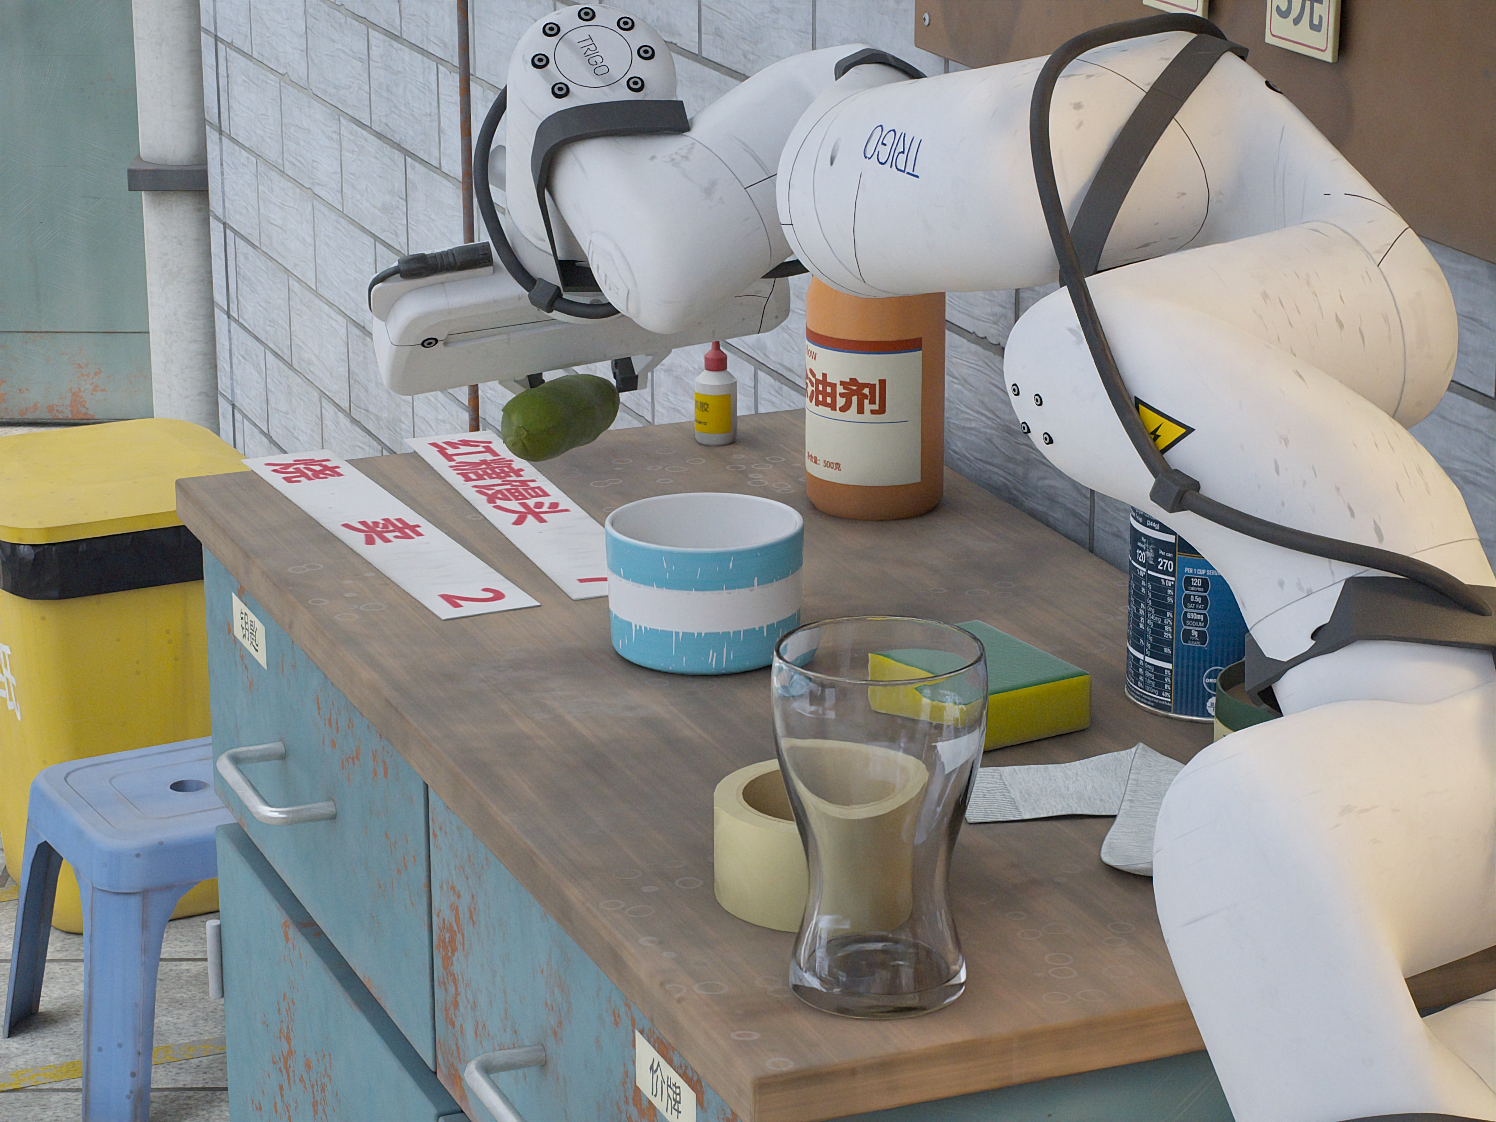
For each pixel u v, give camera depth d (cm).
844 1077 149.5
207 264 406.8
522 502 222.0
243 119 383.1
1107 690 190.6
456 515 220.0
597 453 232.3
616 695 190.2
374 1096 205.6
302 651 208.6
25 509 349.3
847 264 150.7
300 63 360.9
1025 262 142.2
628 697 189.9
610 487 225.3
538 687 191.4
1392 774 123.4
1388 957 120.3
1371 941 120.3
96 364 535.2
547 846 171.0
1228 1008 123.9
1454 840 123.7
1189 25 145.9
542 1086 177.1
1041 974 157.2
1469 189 174.8
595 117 165.1
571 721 186.6
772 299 183.5
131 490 353.7
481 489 224.6
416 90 327.7
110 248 529.9
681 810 175.1
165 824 324.7
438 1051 192.8
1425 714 126.1
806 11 247.0
